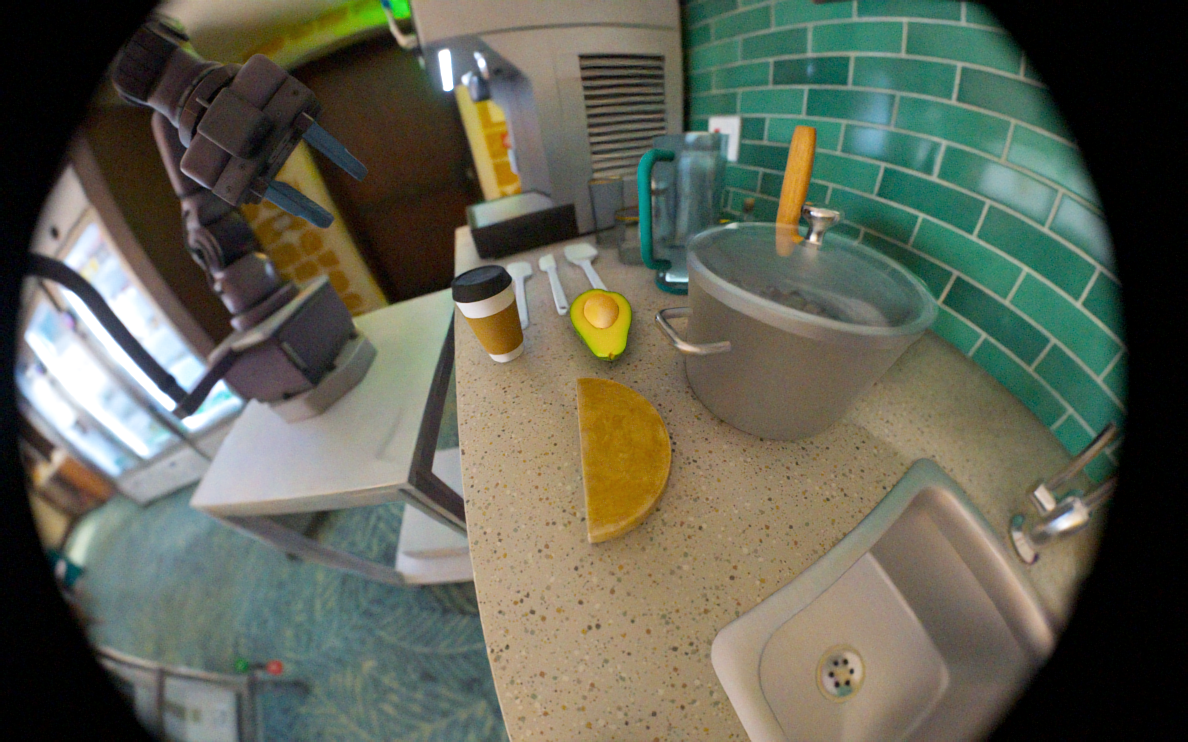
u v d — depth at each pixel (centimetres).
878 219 28.1
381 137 152.8
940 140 15.5
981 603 8.7
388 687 62.1
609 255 52.8
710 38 35.8
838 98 24.4
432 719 55.6
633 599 14.9
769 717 8.5
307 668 62.5
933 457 15.6
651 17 34.8
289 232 142.9
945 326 23.7
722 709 9.6
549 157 49.3
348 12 77.2
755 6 24.8
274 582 87.0
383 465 32.2
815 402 15.9
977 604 9.0
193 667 46.2
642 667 12.1
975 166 13.1
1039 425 11.9
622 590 15.4
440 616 80.8
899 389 21.2
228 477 33.0
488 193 179.2
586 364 30.9
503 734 53.1
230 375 32.8
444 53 34.0
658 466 18.4
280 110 10.4
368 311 201.0
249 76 7.9
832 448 19.1
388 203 177.3
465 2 26.9
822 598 20.2
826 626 18.2
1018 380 14.9
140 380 82.1
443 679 65.4
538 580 16.4
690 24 37.0
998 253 14.4
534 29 33.0
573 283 45.9
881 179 25.2
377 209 176.8
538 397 28.3
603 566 16.6
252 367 33.1
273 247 143.1
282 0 45.9
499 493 21.4
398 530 105.9
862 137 24.6
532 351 34.0
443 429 144.6
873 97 20.1
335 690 58.4
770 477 18.7
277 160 13.3
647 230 29.8
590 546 17.6
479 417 27.5
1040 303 10.8
